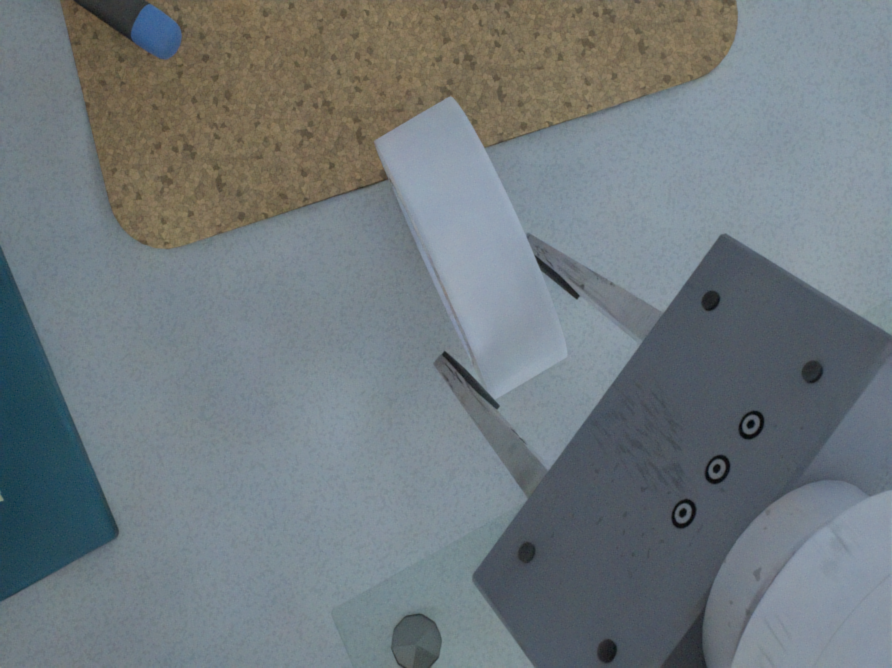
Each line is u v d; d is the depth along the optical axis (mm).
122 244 577
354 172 574
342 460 574
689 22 577
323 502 573
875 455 347
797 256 577
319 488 573
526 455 440
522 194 578
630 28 577
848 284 576
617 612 356
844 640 285
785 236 577
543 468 431
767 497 339
